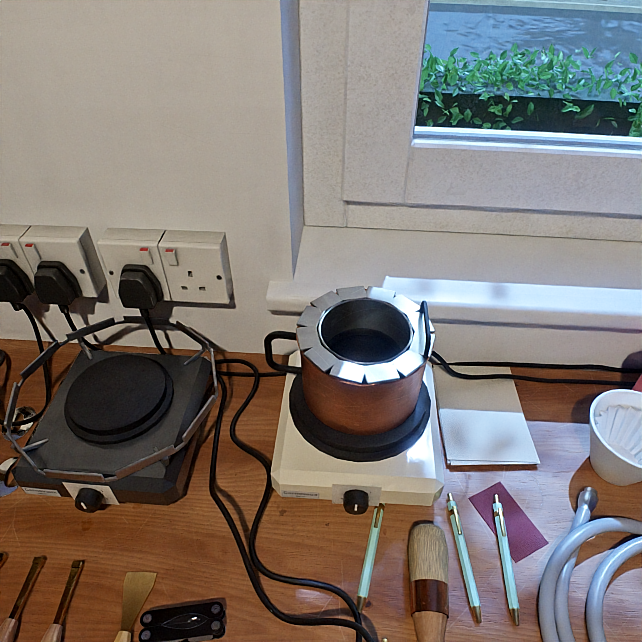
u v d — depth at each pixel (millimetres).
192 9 440
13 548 512
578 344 685
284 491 527
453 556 512
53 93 499
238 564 505
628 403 578
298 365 622
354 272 661
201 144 527
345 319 550
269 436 617
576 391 671
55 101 504
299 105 615
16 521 533
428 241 715
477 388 663
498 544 521
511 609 468
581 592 485
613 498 558
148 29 454
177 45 462
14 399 551
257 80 479
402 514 545
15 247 593
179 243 580
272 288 636
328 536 527
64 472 481
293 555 512
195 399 590
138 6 441
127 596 476
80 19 450
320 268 667
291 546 519
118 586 487
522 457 587
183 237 591
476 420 626
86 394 561
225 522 537
